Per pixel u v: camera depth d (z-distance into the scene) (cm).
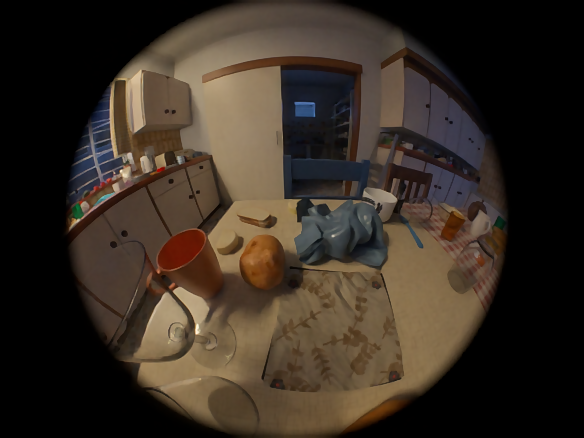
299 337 12.5
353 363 8.6
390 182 53.5
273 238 21.7
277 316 15.0
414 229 28.8
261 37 64.8
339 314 14.6
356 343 10.7
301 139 349.0
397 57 42.9
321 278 20.0
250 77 99.7
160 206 86.5
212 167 170.5
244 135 144.9
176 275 10.7
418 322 10.1
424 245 23.0
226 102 117.5
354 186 183.6
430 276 15.7
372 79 89.8
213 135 142.5
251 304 16.7
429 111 67.3
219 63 84.3
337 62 81.4
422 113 71.5
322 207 33.4
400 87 65.8
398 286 16.4
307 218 26.6
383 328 11.4
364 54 68.4
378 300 15.1
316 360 9.8
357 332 11.9
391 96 85.0
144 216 69.0
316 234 22.0
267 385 7.2
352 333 12.0
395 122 96.0
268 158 162.9
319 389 6.6
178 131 134.4
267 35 63.1
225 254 25.2
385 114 107.8
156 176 76.6
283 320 14.5
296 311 15.6
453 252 18.0
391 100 88.0
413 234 26.0
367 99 108.9
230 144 151.2
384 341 9.8
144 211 69.0
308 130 331.9
